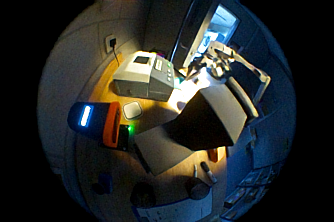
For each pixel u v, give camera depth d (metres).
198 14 0.281
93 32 0.093
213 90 0.108
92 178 0.115
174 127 0.167
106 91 0.291
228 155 0.329
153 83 0.238
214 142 0.096
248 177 0.839
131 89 0.259
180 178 0.202
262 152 0.908
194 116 0.121
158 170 0.116
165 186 0.179
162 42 1.049
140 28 0.586
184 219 0.083
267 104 1.026
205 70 0.714
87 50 0.119
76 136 0.126
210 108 0.090
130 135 0.239
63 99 0.080
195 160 0.245
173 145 0.147
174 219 0.085
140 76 0.214
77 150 0.110
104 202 0.072
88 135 0.071
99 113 0.088
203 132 0.113
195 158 0.249
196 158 0.249
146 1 0.233
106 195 0.099
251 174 0.838
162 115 0.304
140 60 0.233
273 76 0.615
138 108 0.282
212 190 0.180
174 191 0.172
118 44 0.320
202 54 0.259
